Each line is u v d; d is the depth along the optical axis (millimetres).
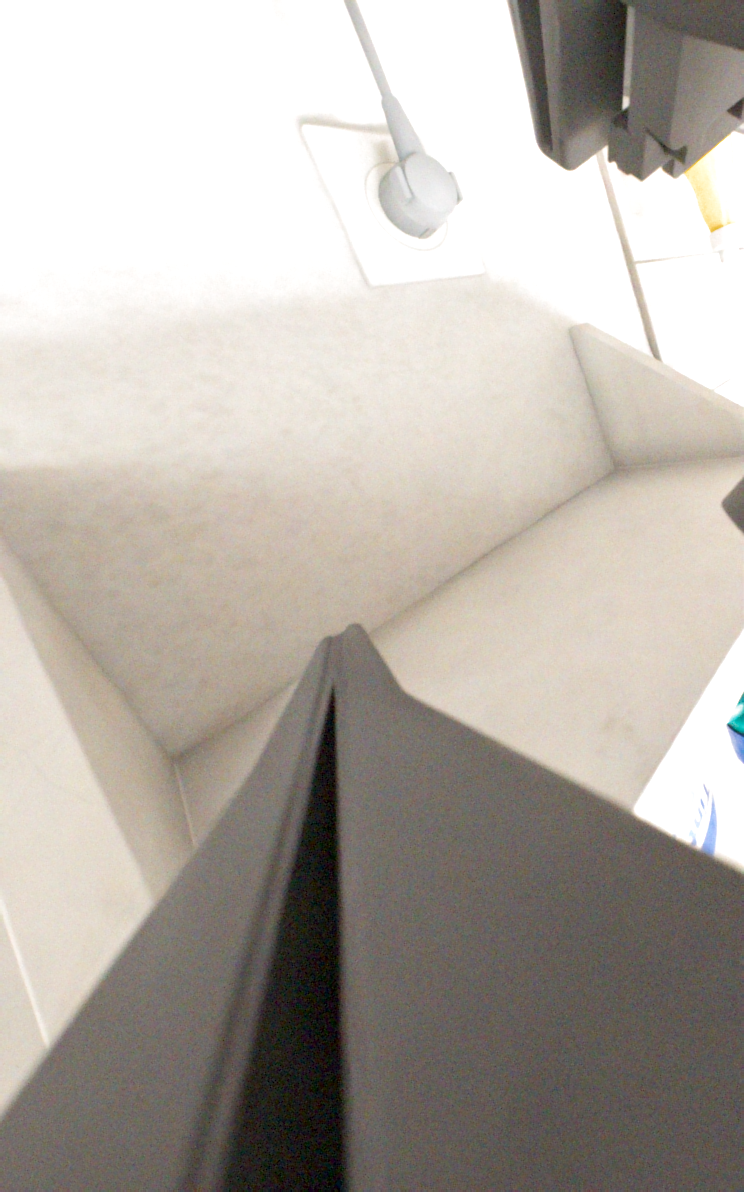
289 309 234
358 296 260
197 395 206
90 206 185
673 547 231
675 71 75
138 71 197
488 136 333
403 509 272
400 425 274
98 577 181
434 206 252
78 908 91
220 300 214
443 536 290
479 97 328
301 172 242
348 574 248
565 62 85
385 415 267
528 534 320
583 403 392
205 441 207
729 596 177
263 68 231
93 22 188
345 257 256
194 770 181
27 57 175
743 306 623
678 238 506
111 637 183
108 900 93
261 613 219
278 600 224
